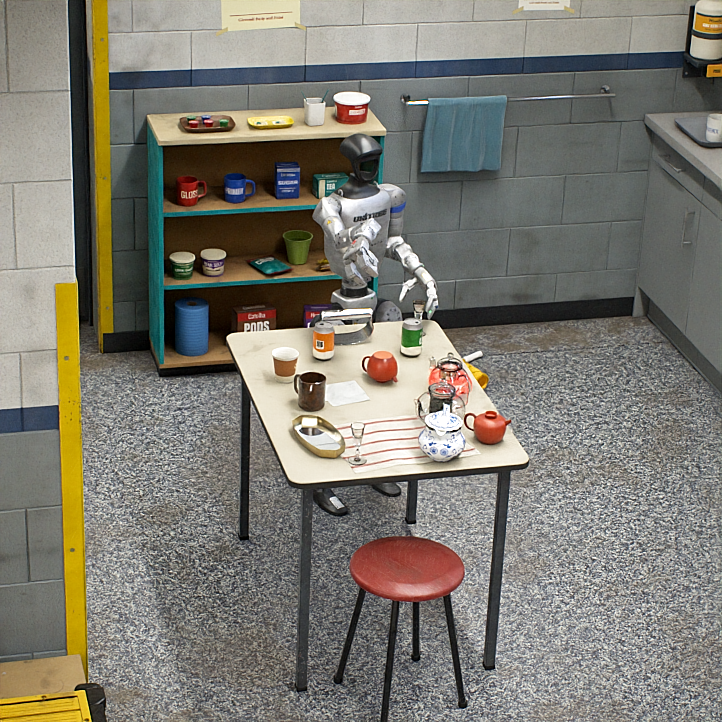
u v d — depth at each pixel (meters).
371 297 6.456
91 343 7.802
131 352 7.741
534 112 7.731
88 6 7.273
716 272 7.390
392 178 7.705
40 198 4.524
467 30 7.508
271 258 7.564
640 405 7.486
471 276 7.986
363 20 7.387
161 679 5.728
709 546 6.544
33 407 4.754
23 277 4.599
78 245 7.828
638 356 7.889
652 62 7.763
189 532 6.496
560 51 7.644
